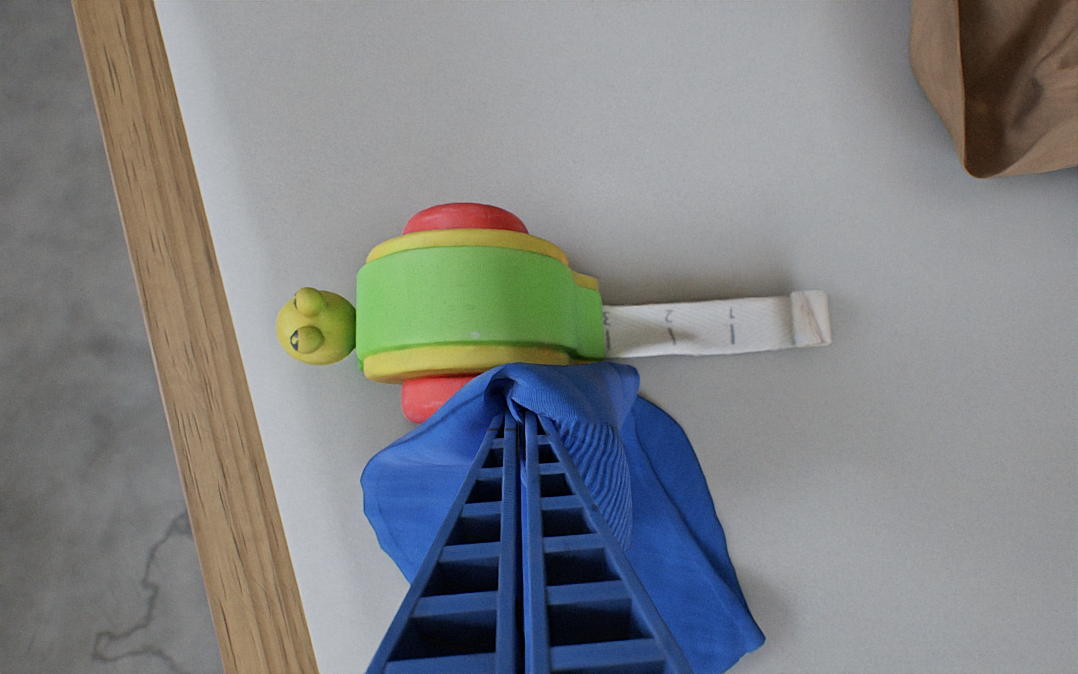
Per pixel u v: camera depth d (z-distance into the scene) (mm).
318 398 179
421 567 81
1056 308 207
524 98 200
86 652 828
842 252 203
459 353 122
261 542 172
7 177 917
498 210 145
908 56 217
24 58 947
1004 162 207
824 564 186
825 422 193
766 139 206
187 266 182
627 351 183
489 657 68
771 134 207
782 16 215
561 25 206
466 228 139
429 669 67
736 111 207
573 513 92
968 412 198
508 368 111
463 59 200
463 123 197
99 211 922
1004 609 189
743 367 193
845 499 189
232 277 182
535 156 197
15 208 911
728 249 199
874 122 212
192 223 184
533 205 195
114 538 853
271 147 189
